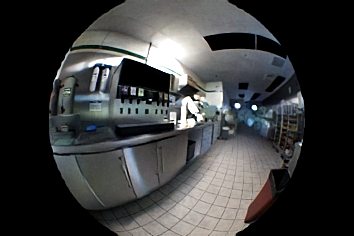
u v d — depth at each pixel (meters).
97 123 0.903
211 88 3.899
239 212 0.349
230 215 0.374
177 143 1.183
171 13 0.571
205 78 3.527
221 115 3.680
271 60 0.752
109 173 0.475
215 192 0.900
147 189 0.786
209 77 3.349
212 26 0.778
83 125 0.704
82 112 0.701
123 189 0.549
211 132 2.602
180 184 1.170
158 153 0.921
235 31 0.672
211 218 0.434
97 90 0.867
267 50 0.562
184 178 1.331
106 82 0.916
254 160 1.494
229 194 0.773
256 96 4.374
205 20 0.665
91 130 0.580
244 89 3.812
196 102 2.084
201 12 0.481
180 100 2.485
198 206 0.685
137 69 0.814
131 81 0.795
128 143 0.624
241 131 5.515
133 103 0.950
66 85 0.242
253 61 1.327
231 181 1.059
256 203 0.244
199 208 0.647
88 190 0.234
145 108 0.991
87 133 0.514
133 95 0.761
